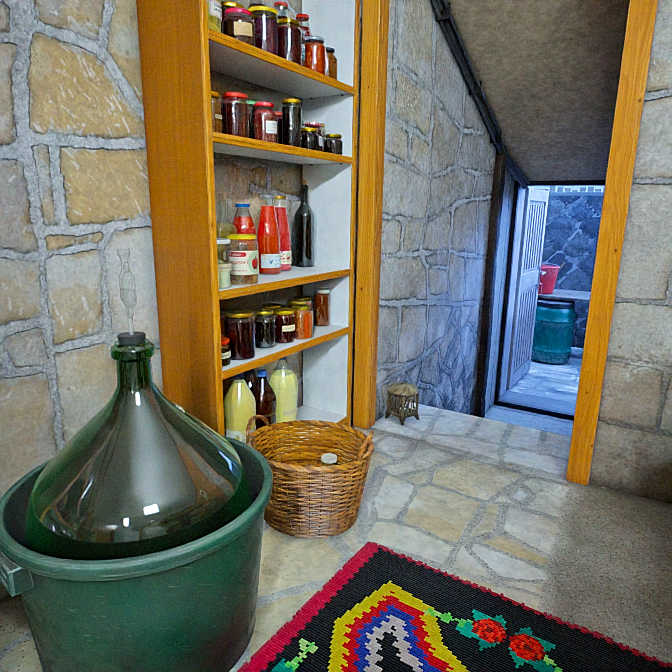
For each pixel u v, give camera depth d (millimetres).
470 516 1587
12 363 1174
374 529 1514
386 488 1737
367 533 1496
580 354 5437
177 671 937
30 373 1210
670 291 1557
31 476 1082
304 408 2171
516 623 1167
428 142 2351
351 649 1091
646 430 1666
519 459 1956
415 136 2228
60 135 1194
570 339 5019
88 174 1262
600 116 2730
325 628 1145
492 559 1392
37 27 1119
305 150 1606
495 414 3860
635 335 1628
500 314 3836
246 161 1723
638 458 1693
